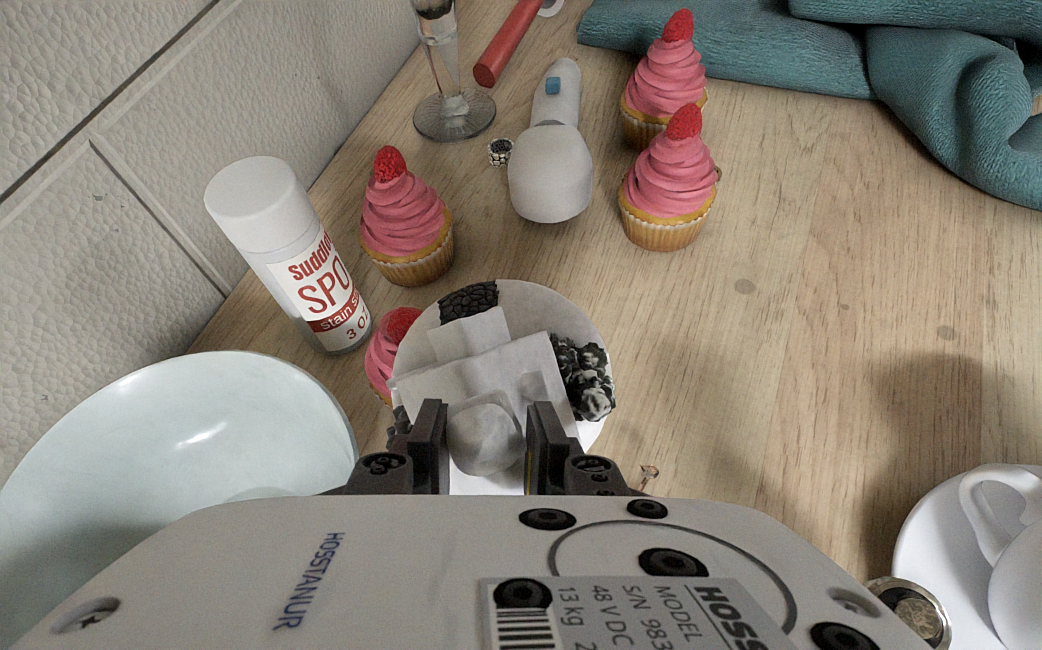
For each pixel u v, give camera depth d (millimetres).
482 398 143
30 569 228
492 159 396
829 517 265
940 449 276
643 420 297
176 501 279
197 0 290
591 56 453
